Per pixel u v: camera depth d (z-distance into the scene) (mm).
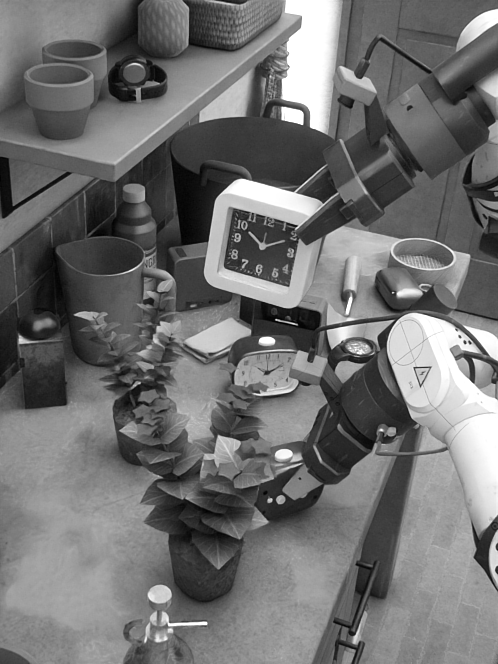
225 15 1436
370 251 1790
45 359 1310
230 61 1437
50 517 1180
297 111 3240
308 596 1102
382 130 959
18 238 1344
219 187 1537
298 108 1741
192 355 1481
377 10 2889
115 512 1194
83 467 1258
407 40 2904
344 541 1176
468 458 947
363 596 1316
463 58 900
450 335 1003
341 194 954
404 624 2183
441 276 1691
